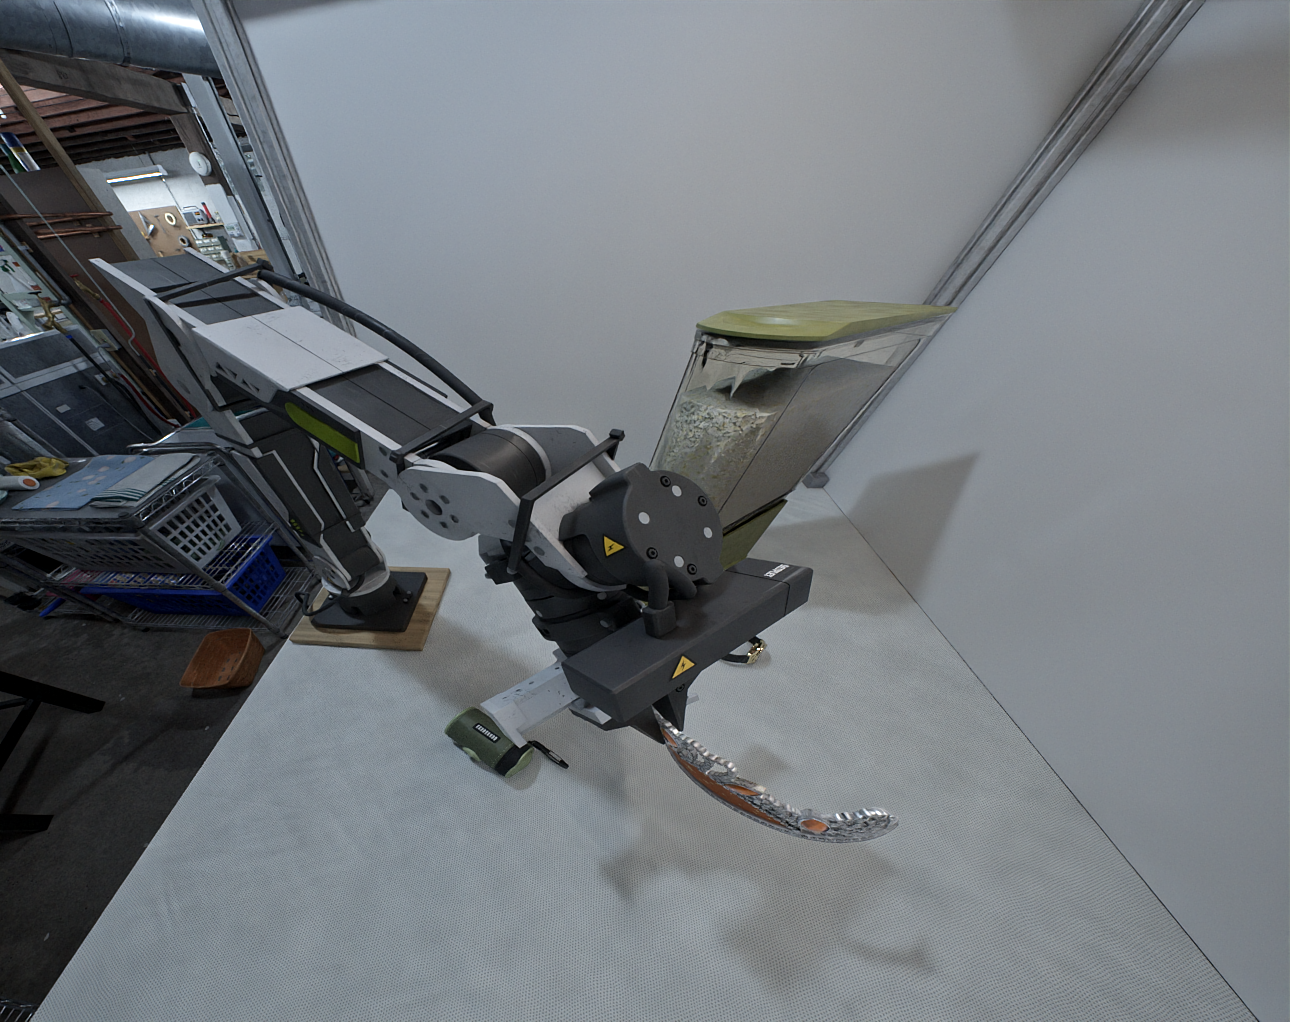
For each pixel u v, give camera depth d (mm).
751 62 393
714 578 171
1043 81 383
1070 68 375
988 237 462
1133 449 350
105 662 1685
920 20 363
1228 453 300
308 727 490
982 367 484
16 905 1073
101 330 2092
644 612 155
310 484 381
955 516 503
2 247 2294
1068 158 406
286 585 1950
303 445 352
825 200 468
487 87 425
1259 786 276
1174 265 334
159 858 399
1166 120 345
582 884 355
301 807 423
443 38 402
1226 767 290
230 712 1454
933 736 420
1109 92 373
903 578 572
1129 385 356
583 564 180
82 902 1065
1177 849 309
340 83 435
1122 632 348
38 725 1484
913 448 572
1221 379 305
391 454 192
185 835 413
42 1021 321
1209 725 299
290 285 233
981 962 300
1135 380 352
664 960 316
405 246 553
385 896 361
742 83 404
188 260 243
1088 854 340
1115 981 288
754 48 386
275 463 340
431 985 317
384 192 507
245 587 1574
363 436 200
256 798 434
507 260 554
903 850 353
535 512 178
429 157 476
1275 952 265
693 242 514
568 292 578
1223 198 311
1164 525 329
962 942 309
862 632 521
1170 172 341
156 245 5069
